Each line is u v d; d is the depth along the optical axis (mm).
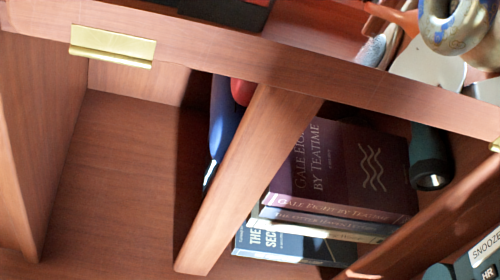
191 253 519
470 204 415
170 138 683
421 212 447
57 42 414
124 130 667
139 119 685
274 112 315
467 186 390
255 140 341
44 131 440
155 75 663
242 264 608
